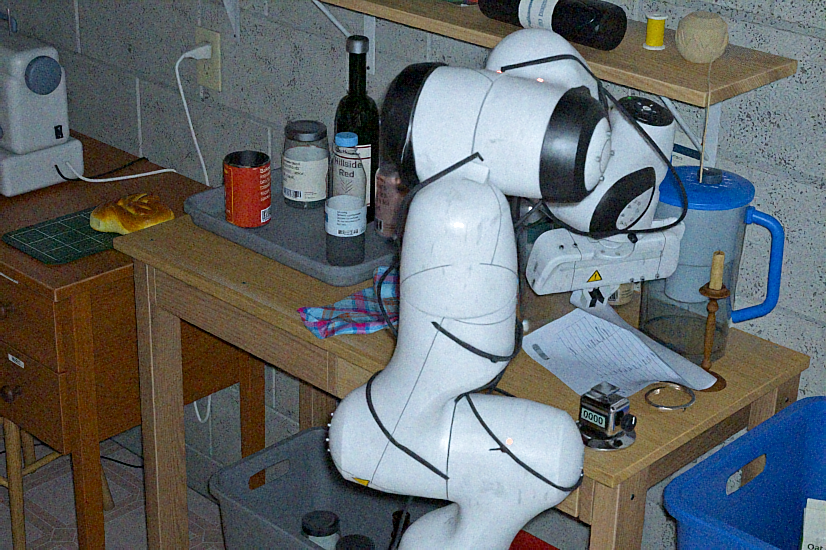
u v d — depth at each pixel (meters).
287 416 3.084
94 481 2.784
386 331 2.201
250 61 2.846
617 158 1.783
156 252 2.435
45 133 2.912
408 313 1.438
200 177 3.055
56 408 2.737
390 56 2.593
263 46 2.808
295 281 2.348
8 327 2.776
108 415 2.812
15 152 2.890
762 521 2.077
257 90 2.855
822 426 2.120
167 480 2.672
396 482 1.530
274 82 2.815
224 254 2.434
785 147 2.104
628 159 1.786
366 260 2.420
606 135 1.404
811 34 2.033
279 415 3.095
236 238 2.455
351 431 1.526
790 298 2.165
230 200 2.507
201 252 2.439
